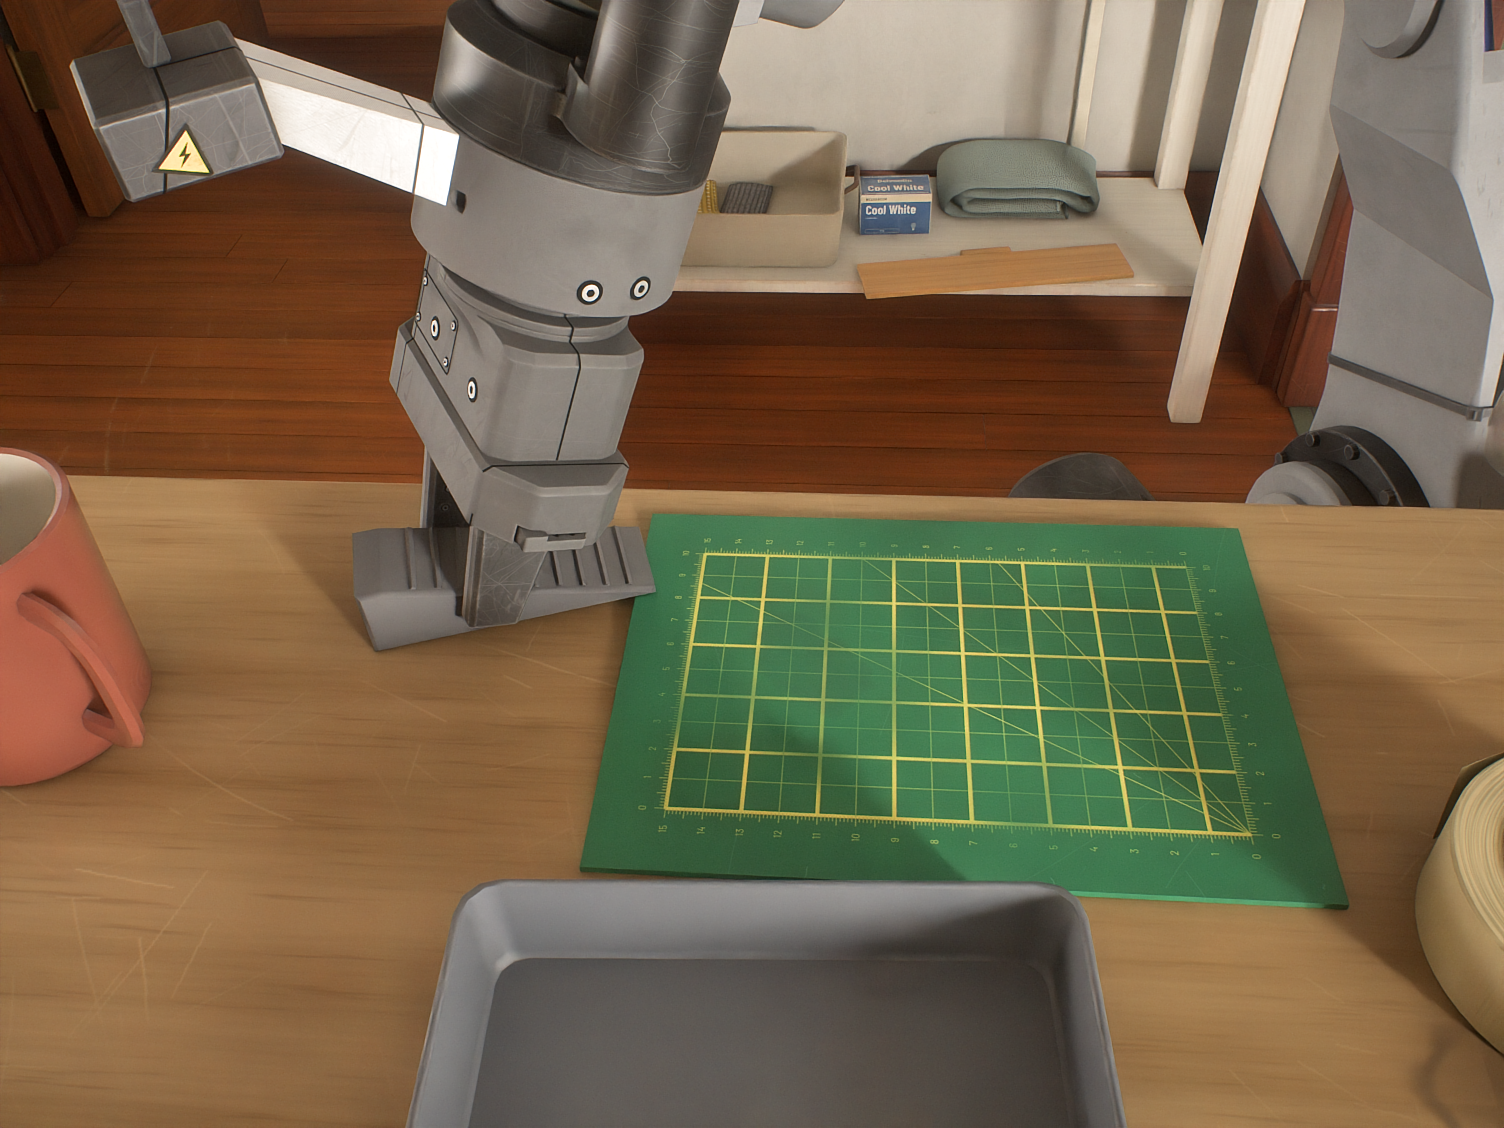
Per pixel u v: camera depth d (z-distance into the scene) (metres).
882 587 0.508
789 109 1.965
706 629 0.495
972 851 0.417
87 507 0.568
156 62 0.337
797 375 1.917
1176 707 0.458
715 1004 0.380
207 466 1.808
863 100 1.946
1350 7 0.580
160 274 2.208
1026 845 0.418
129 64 0.340
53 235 2.269
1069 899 0.366
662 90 0.336
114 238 2.308
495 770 0.452
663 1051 0.370
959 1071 0.363
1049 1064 0.363
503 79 0.361
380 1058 0.376
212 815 0.443
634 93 0.336
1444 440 0.620
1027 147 1.918
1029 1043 0.368
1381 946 0.390
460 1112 0.356
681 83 0.337
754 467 1.761
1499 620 0.487
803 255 1.776
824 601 0.504
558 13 0.358
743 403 1.870
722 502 0.554
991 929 0.381
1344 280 0.674
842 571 0.516
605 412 0.430
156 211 2.380
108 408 1.921
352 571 0.531
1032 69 1.894
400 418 1.875
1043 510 0.543
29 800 0.450
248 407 1.909
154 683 0.489
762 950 0.391
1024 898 0.372
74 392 1.955
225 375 1.974
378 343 2.023
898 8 1.851
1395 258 0.632
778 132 1.919
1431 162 0.560
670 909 0.381
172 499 0.570
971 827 0.424
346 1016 0.386
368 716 0.473
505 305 0.413
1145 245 1.804
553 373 0.410
